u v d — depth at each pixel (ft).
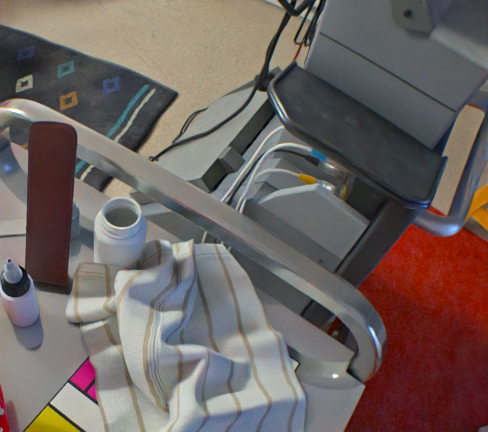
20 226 1.869
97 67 5.604
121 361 1.612
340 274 2.202
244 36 5.898
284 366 1.612
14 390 1.624
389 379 3.983
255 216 2.353
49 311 1.734
